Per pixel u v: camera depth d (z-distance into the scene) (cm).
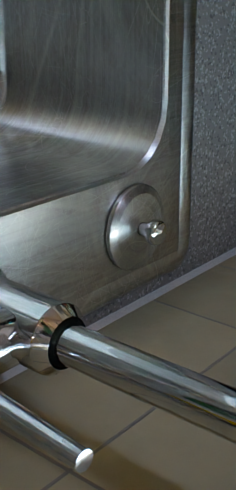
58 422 40.4
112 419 40.6
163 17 50.1
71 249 47.4
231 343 49.2
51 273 46.3
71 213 46.6
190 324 52.1
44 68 58.5
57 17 56.0
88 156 53.6
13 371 45.5
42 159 52.8
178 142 54.6
